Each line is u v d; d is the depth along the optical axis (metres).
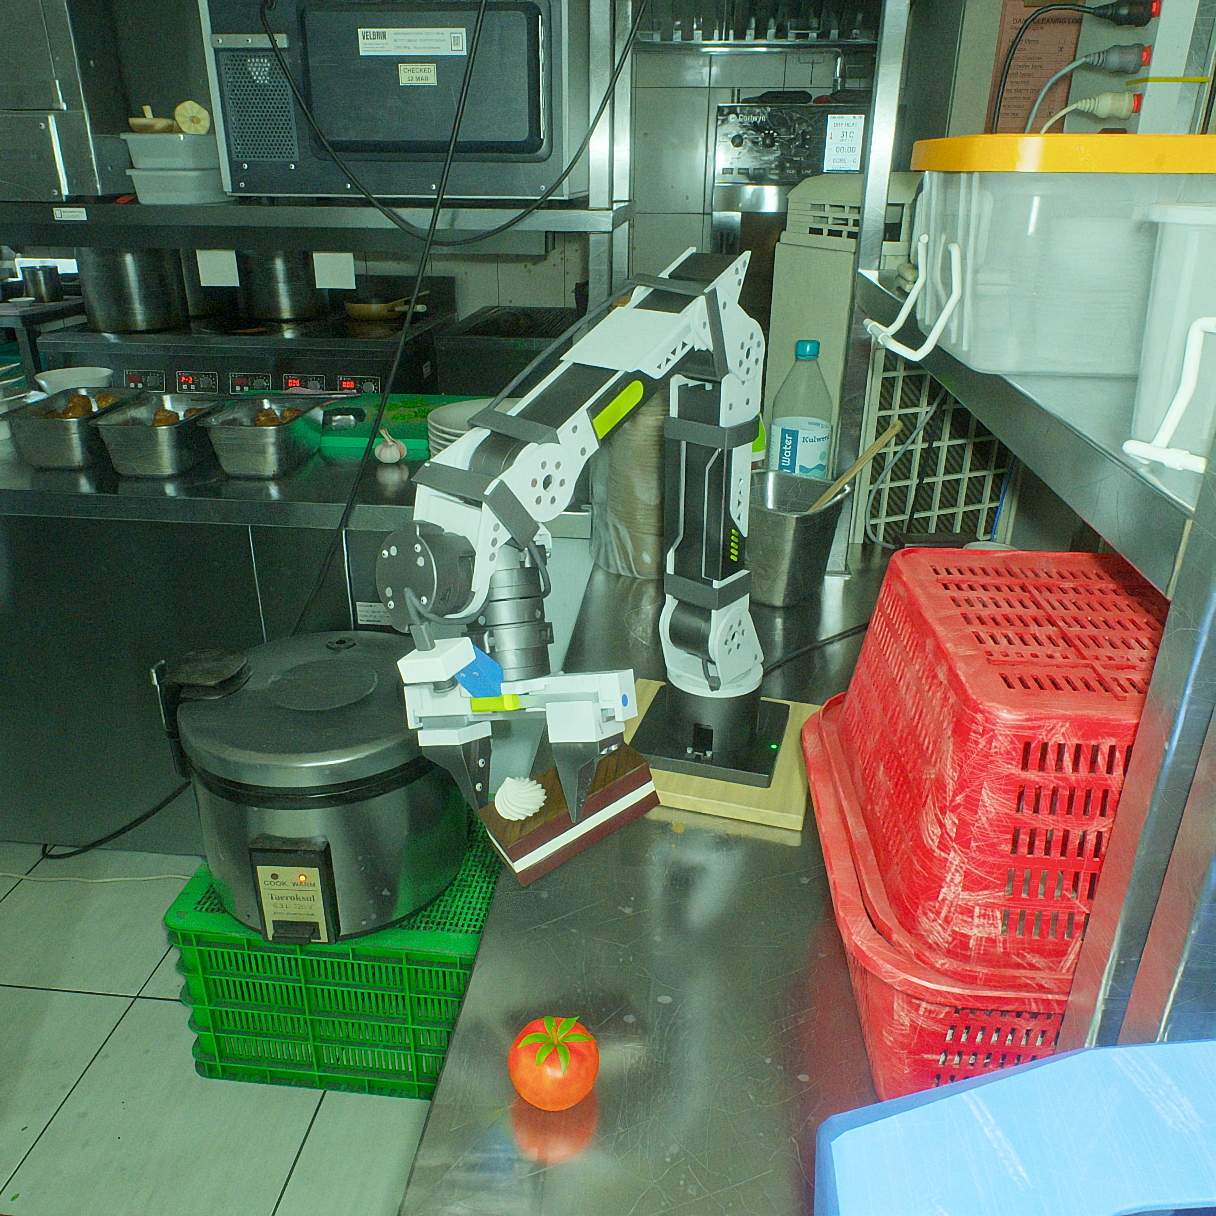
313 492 1.660
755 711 0.975
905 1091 0.612
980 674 0.550
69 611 1.747
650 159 3.481
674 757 0.958
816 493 1.409
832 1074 0.662
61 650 1.781
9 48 1.420
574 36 1.439
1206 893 0.370
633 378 0.718
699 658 0.991
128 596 1.722
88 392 1.937
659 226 3.565
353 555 1.657
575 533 1.588
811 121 2.673
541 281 3.682
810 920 0.797
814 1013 0.710
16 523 1.688
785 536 1.292
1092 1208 0.286
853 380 1.361
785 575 1.321
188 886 1.563
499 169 1.461
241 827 1.363
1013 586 0.667
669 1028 0.696
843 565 1.469
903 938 0.552
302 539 1.645
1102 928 0.456
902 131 2.660
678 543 0.906
